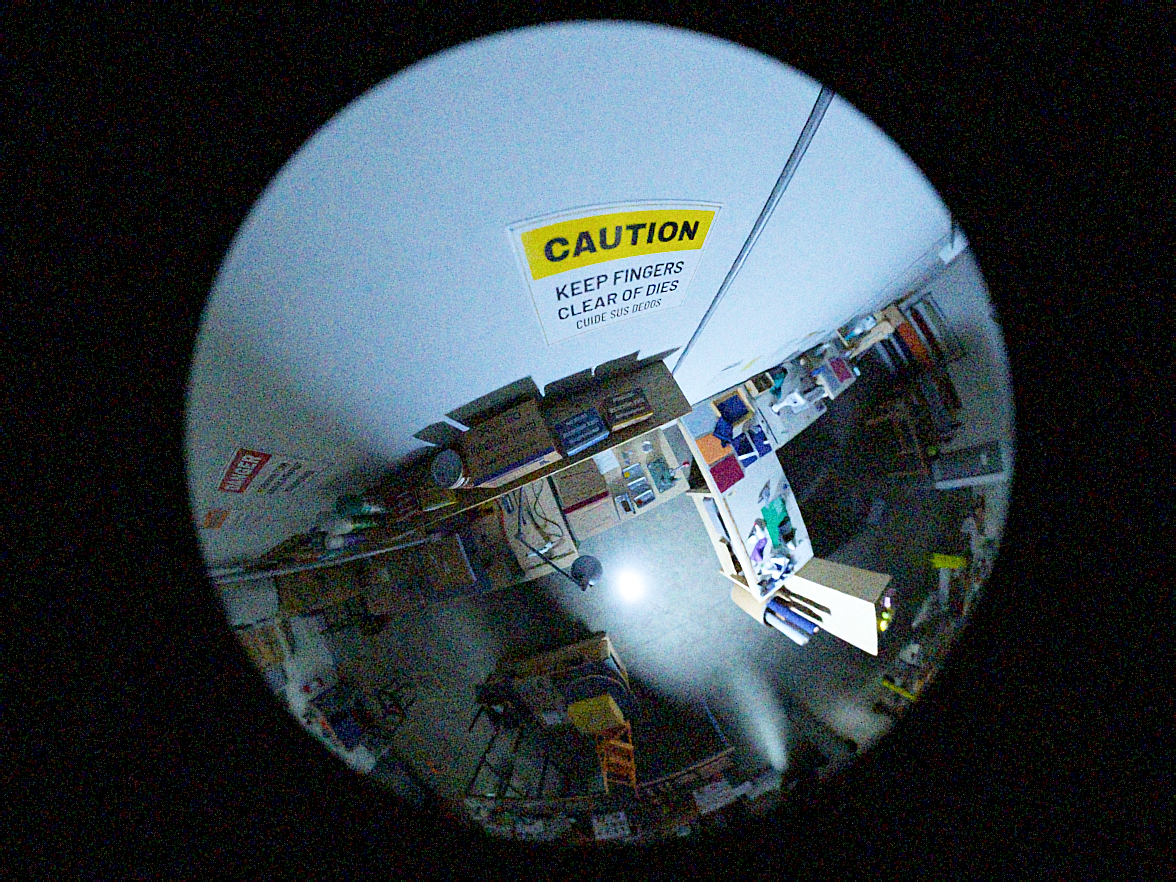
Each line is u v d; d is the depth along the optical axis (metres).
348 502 0.378
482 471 0.481
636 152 0.133
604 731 1.265
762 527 1.510
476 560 1.344
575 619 1.951
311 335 0.135
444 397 0.405
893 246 0.310
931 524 1.894
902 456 2.402
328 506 0.500
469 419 0.536
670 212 0.219
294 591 0.576
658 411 0.654
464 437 0.503
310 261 0.079
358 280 0.133
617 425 0.582
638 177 0.163
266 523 0.296
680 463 2.426
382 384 0.279
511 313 0.304
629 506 1.430
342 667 1.299
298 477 0.288
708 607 1.962
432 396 0.382
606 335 0.468
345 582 1.061
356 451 0.374
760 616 1.425
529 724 1.082
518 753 1.231
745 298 0.505
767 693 1.480
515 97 0.057
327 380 0.197
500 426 0.511
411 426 0.426
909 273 0.601
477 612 1.927
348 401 0.255
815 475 2.359
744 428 1.744
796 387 1.876
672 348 0.658
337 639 1.480
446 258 0.177
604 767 0.807
